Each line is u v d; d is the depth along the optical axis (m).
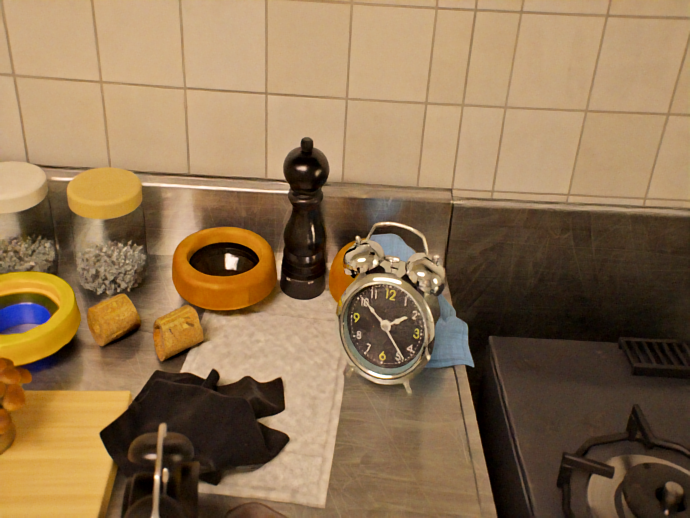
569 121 0.990
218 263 0.998
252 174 1.019
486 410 1.018
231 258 1.001
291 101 0.974
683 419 0.923
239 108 0.977
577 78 0.965
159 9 0.922
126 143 0.998
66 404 0.778
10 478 0.704
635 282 1.082
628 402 0.939
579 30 0.938
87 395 0.789
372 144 1.001
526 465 0.847
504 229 1.042
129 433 0.770
